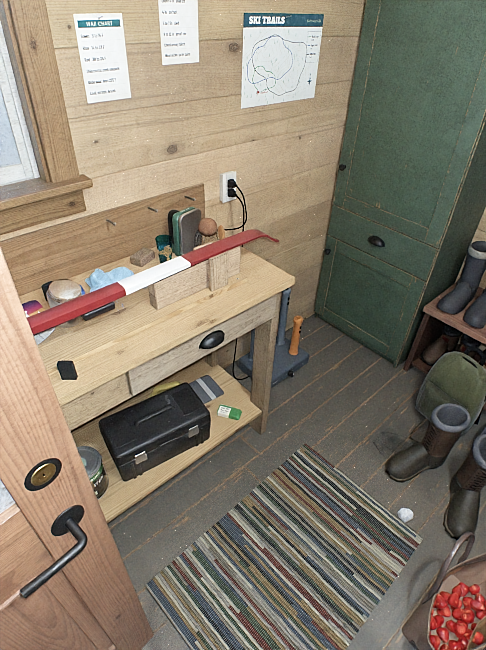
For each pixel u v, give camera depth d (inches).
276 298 57.28
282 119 66.92
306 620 54.82
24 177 47.50
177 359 49.27
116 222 55.09
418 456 71.22
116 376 42.53
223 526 64.36
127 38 45.10
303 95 67.14
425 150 68.26
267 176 71.19
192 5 47.86
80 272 55.13
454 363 73.54
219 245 51.28
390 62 66.48
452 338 89.72
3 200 42.93
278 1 55.40
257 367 69.04
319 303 102.48
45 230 49.09
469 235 82.35
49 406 22.33
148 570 59.28
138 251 57.74
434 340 95.73
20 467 22.61
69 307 40.63
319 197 84.39
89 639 39.47
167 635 53.11
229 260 52.72
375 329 92.64
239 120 61.24
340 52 68.06
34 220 47.65
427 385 77.75
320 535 63.90
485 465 60.00
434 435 67.61
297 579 58.84
